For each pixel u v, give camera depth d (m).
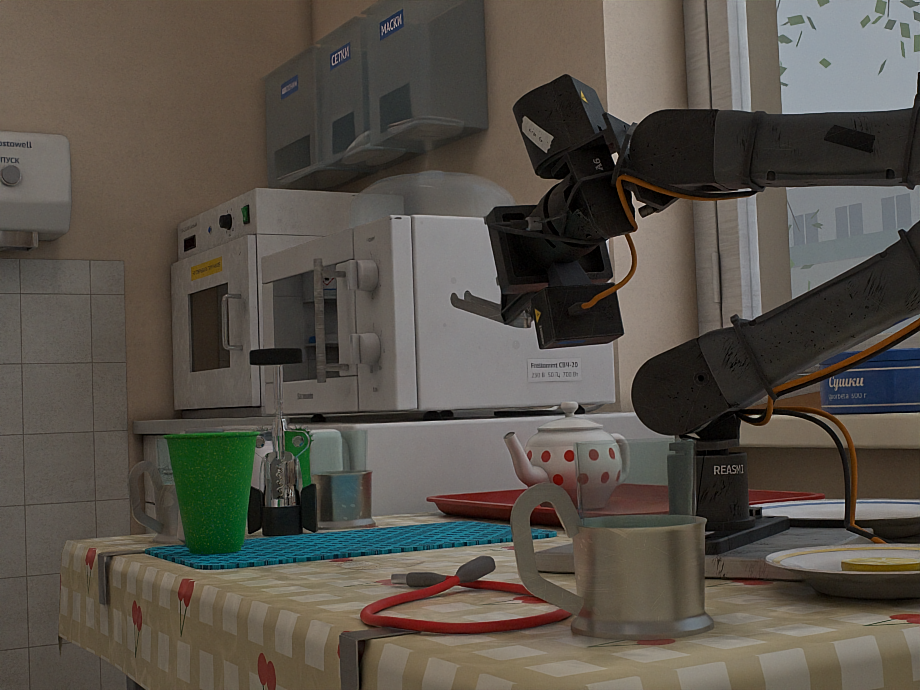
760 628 0.692
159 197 2.917
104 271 2.843
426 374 1.624
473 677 0.606
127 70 2.897
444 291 1.644
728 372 0.961
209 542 1.126
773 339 0.951
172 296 2.892
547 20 2.231
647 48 2.130
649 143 1.003
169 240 2.923
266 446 1.331
